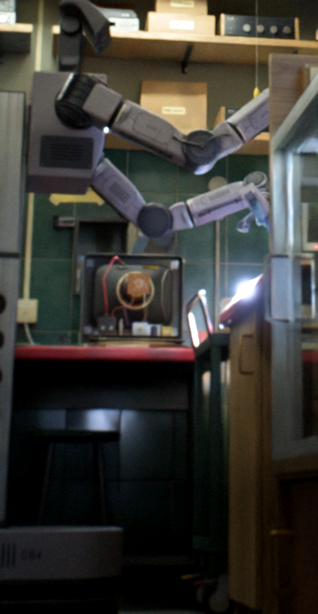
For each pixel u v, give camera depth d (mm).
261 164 5358
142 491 4903
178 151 3336
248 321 3605
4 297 3324
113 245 5067
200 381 4307
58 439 4452
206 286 5171
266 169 5355
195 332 4342
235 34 5219
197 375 4311
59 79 3453
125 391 4966
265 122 3428
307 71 2327
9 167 3437
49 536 3052
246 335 3525
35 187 3529
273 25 5257
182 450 4973
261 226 5282
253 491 3396
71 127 3421
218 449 3876
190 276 5171
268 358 3479
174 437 4981
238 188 3812
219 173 5315
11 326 3308
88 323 4850
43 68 5309
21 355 4291
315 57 2367
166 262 4970
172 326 4639
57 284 5068
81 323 4767
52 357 4308
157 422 4985
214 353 3956
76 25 3613
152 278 4785
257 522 3355
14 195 3419
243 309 3578
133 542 4845
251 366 3521
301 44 5230
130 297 4694
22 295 5032
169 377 5011
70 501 4847
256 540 3341
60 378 4937
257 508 3365
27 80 5282
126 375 4962
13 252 3360
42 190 3564
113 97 3333
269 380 3462
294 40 5230
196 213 3778
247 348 3599
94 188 3764
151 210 3763
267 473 3392
